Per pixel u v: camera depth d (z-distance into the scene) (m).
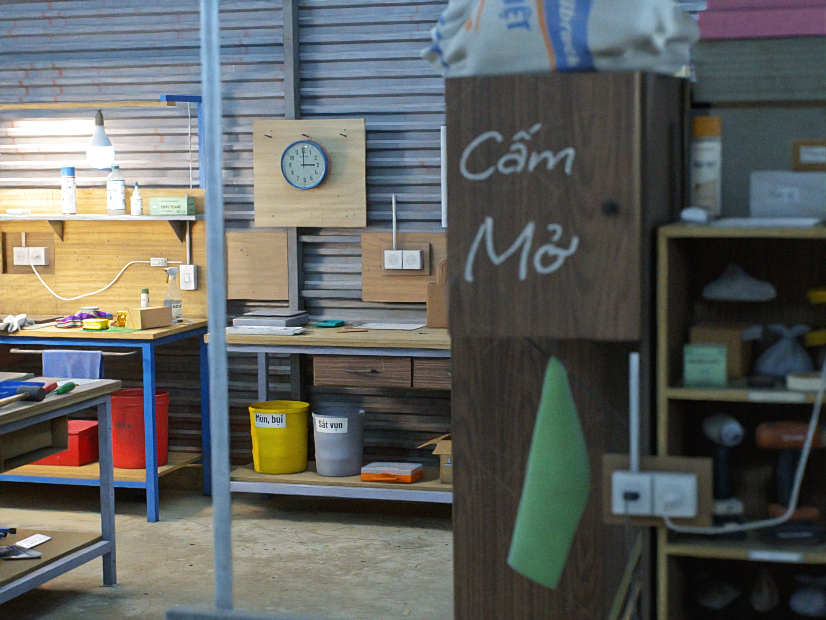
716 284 4.003
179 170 8.710
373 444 8.509
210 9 3.942
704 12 4.125
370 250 8.332
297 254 8.452
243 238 8.529
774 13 4.075
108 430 6.871
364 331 7.987
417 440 8.457
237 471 8.189
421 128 8.275
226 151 8.613
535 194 3.840
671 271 3.877
